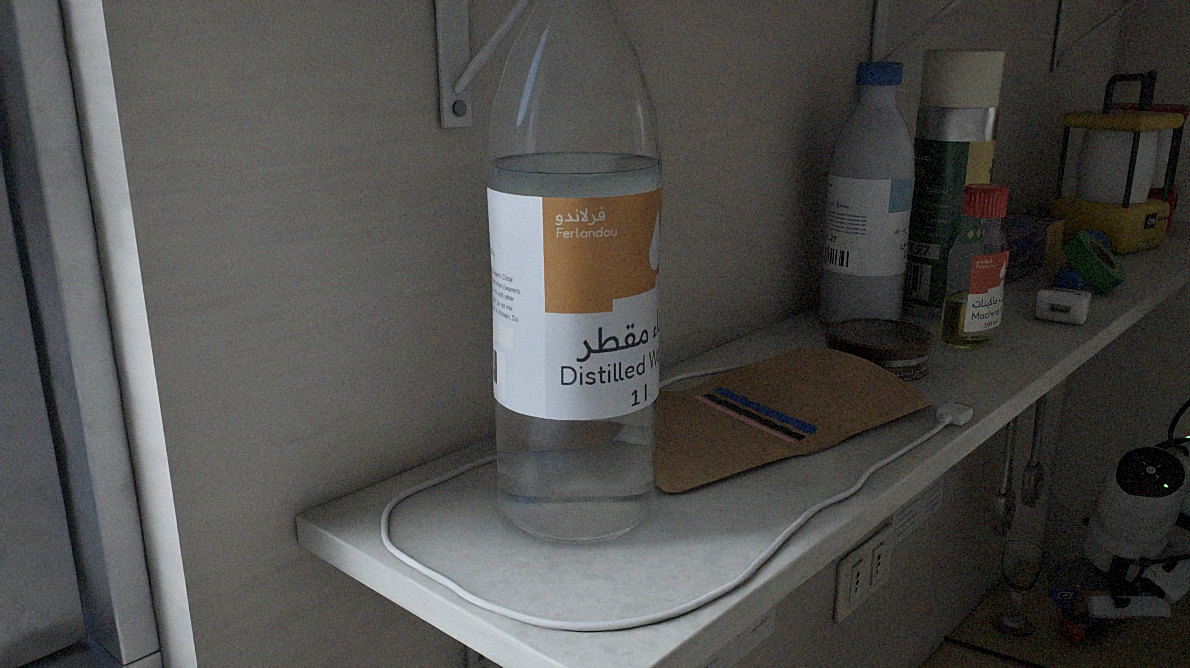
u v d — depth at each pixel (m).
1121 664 1.320
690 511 0.509
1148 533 1.168
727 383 0.674
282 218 0.470
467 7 0.521
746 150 0.758
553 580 0.445
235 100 0.441
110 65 0.398
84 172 0.437
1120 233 1.073
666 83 0.669
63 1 0.415
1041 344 0.779
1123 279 0.918
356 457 0.532
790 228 0.832
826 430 0.597
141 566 0.494
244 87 0.443
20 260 0.465
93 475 0.467
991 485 1.399
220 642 0.491
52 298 0.447
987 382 0.695
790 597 0.975
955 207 0.815
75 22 0.411
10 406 0.467
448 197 0.545
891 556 1.160
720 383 0.677
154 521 0.479
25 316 0.464
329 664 0.547
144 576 0.496
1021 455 1.482
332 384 0.511
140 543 0.491
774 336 0.802
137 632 0.500
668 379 0.693
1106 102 1.069
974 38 1.042
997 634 1.387
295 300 0.484
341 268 0.501
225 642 0.493
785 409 0.628
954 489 1.283
